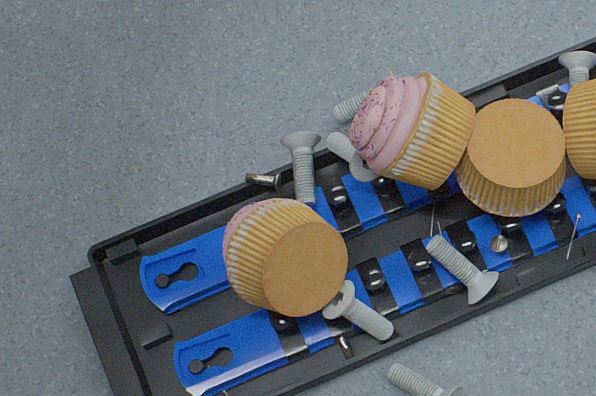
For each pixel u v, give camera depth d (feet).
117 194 3.084
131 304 3.009
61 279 3.031
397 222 3.058
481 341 2.992
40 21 3.200
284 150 3.112
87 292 2.967
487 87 3.098
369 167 2.961
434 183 2.853
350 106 3.096
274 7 3.208
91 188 3.088
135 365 2.936
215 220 3.060
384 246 3.043
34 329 3.000
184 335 2.990
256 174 3.024
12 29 3.194
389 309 2.955
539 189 2.845
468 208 3.067
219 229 3.009
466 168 2.854
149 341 2.951
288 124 3.129
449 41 3.183
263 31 3.191
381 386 2.965
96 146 3.115
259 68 3.166
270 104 3.142
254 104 3.142
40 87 3.155
